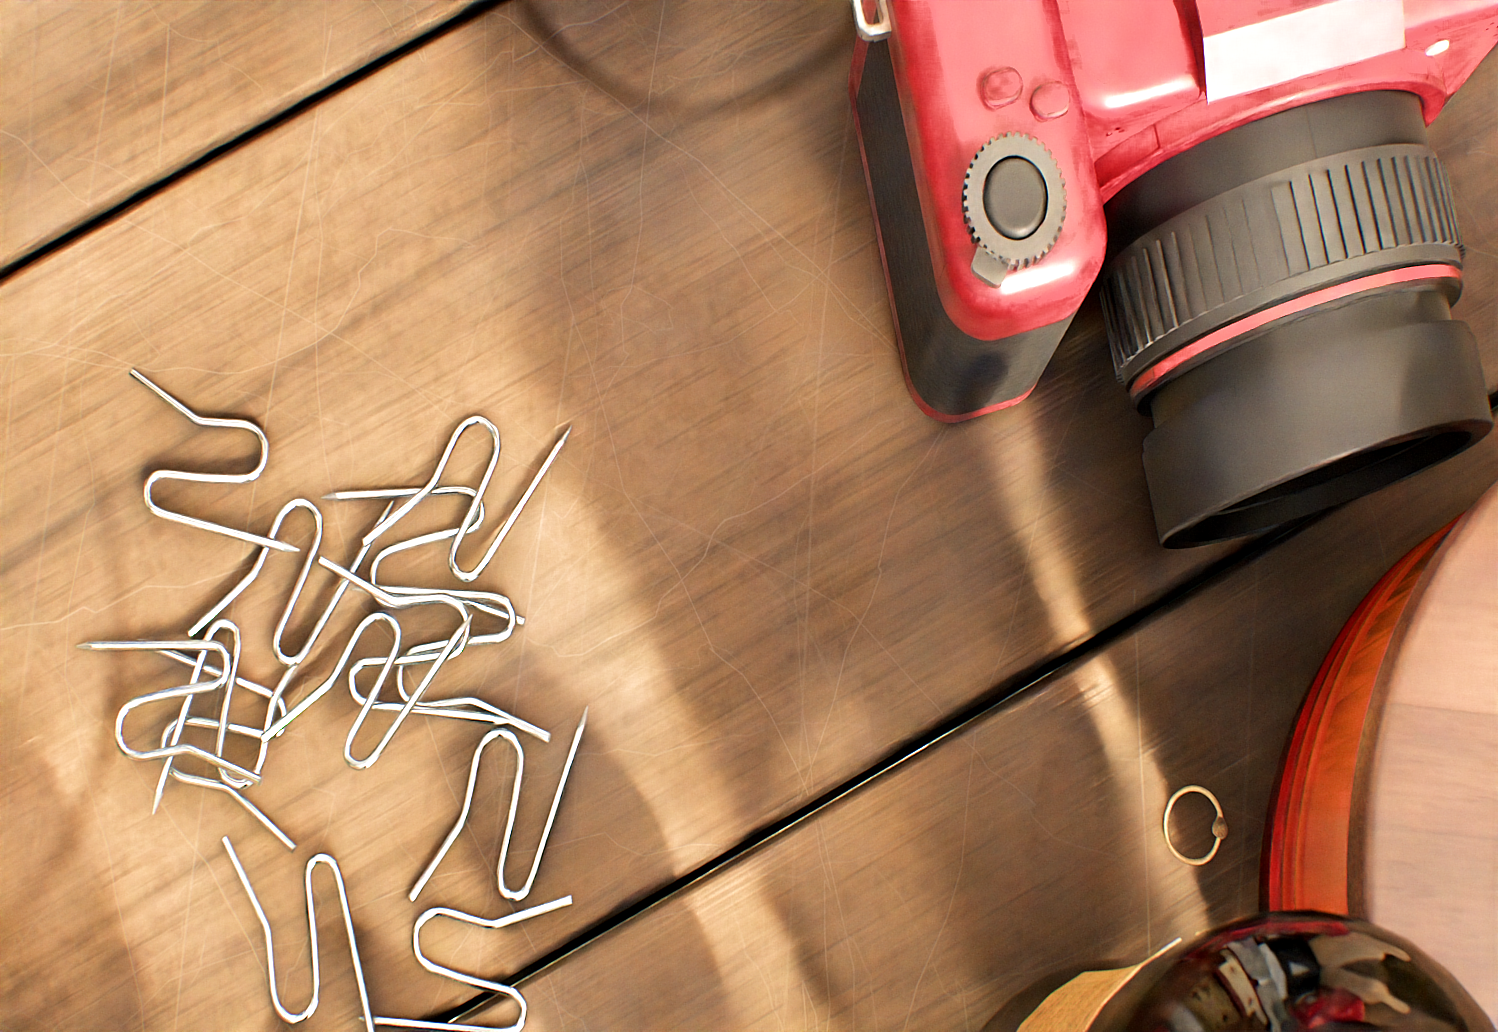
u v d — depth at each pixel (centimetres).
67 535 46.9
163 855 46.2
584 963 46.3
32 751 46.4
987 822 46.9
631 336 47.9
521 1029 46.0
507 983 48.2
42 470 47.0
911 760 47.1
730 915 46.5
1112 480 47.9
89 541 46.9
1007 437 47.8
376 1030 46.0
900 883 46.7
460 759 46.7
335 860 46.1
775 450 47.7
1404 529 48.0
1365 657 42.3
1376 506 48.0
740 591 47.3
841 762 47.0
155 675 46.6
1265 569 47.7
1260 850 47.0
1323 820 41.8
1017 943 46.6
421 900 46.3
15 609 46.7
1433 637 38.7
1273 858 44.9
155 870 46.2
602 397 47.7
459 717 46.5
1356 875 38.7
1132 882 46.9
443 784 46.6
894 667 47.2
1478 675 38.7
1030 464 47.8
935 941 46.6
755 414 47.8
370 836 46.5
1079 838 46.9
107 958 46.0
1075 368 48.0
